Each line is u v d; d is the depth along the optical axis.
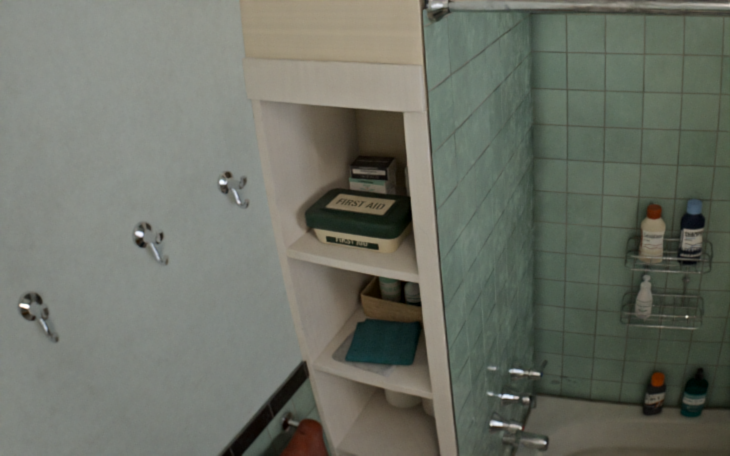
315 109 1.285
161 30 0.875
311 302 1.246
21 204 0.607
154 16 0.860
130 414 0.729
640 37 1.611
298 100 1.052
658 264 1.645
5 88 0.595
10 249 0.580
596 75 1.670
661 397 1.772
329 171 1.340
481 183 1.272
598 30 1.642
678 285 1.722
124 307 0.763
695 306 1.719
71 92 0.702
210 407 0.917
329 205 1.196
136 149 0.820
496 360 1.440
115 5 0.781
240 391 1.008
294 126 1.208
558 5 0.917
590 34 1.652
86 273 0.701
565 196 1.773
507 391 1.519
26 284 0.596
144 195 0.830
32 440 0.535
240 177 1.001
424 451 1.295
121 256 0.771
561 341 1.889
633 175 1.696
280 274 1.176
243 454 0.973
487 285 1.337
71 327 0.657
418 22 0.962
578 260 1.805
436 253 1.047
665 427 1.749
